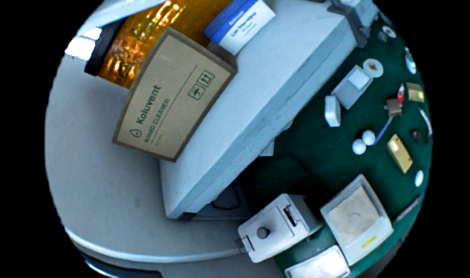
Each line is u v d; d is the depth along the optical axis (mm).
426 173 152
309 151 513
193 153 340
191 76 282
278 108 251
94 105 429
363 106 406
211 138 309
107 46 342
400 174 264
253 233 393
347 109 448
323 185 444
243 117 263
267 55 269
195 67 275
